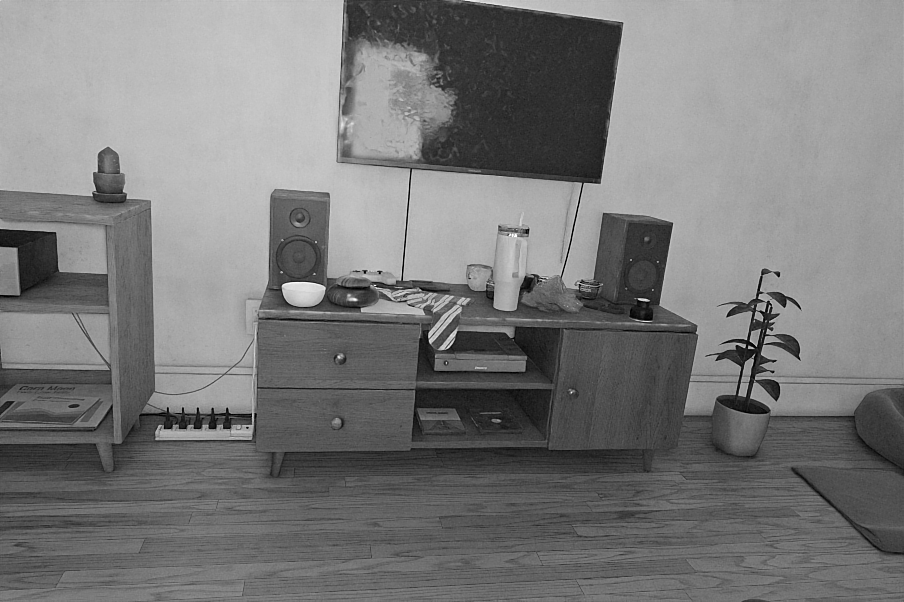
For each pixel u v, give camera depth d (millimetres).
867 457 2441
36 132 1995
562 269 2436
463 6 2043
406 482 1965
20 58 1938
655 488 2066
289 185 2175
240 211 2166
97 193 1874
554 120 2188
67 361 2183
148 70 2010
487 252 2364
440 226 2307
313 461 2038
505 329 2454
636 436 2058
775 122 2448
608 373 1981
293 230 1927
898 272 2724
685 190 2449
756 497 2067
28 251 1774
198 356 2261
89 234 2096
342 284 1850
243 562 1541
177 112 2055
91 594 1395
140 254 1932
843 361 2787
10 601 1355
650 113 2347
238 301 2240
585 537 1767
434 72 2076
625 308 2089
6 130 1978
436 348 1855
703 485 2113
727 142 2432
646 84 2317
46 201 1802
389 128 2094
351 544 1645
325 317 1786
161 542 1586
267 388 1794
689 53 2318
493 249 2365
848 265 2669
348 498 1851
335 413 1847
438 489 1942
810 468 2266
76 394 2017
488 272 2177
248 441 2128
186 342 2241
